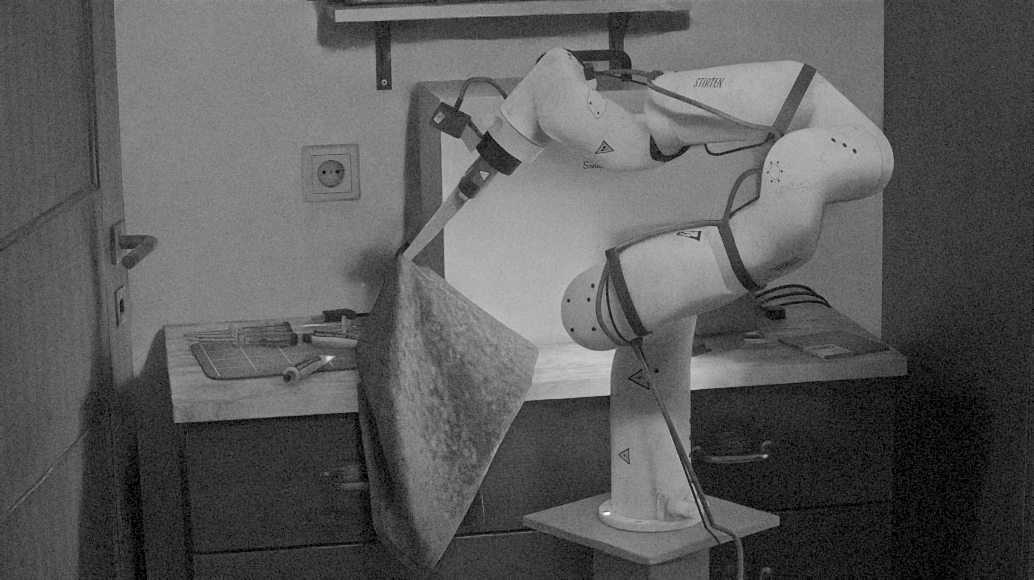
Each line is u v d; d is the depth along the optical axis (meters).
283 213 3.262
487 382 2.857
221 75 3.205
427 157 3.122
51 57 2.657
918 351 3.294
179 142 3.215
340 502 2.881
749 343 3.026
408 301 2.839
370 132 3.259
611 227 3.057
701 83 2.514
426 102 3.100
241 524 2.864
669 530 2.658
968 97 3.033
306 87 3.230
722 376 2.923
